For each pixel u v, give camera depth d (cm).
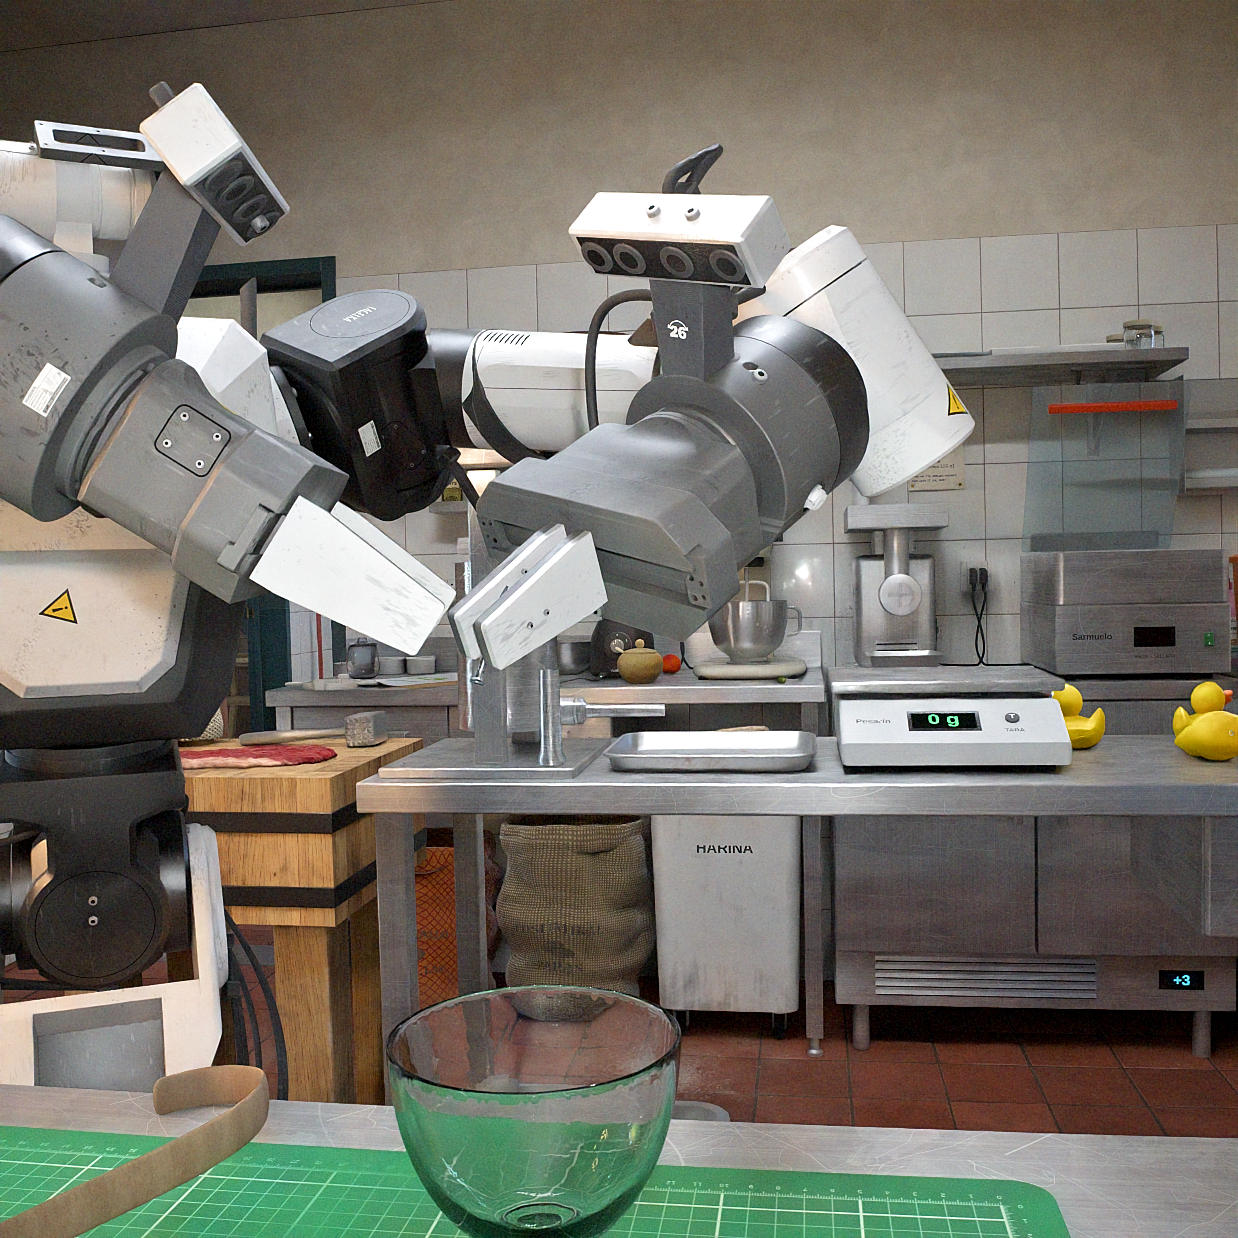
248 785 162.7
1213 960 273.1
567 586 46.8
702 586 44.9
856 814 146.6
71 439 41.1
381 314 91.2
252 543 39.1
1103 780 144.0
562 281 343.1
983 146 324.5
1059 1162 47.0
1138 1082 265.2
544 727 156.9
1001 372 305.0
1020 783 143.8
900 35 326.5
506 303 345.9
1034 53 321.5
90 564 80.4
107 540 79.6
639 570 47.6
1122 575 270.6
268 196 45.2
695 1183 45.5
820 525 334.8
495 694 159.9
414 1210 43.9
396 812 155.5
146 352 42.7
